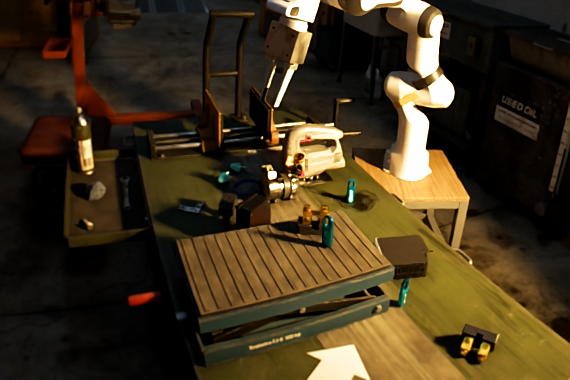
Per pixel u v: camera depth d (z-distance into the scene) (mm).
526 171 2297
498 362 803
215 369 683
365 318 885
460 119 2868
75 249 1490
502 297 1001
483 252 2007
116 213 1107
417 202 1605
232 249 849
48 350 1012
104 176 1258
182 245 822
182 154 1405
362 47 4452
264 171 1251
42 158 1425
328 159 1410
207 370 676
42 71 3080
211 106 1478
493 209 2383
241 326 753
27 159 1394
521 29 2501
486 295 1004
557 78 2206
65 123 1671
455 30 2748
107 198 1158
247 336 739
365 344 817
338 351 787
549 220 2169
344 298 935
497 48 2558
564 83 2178
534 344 856
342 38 3992
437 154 1961
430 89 1641
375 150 1920
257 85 3681
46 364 961
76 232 982
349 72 4378
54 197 1622
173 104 3037
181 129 1580
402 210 1328
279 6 1023
